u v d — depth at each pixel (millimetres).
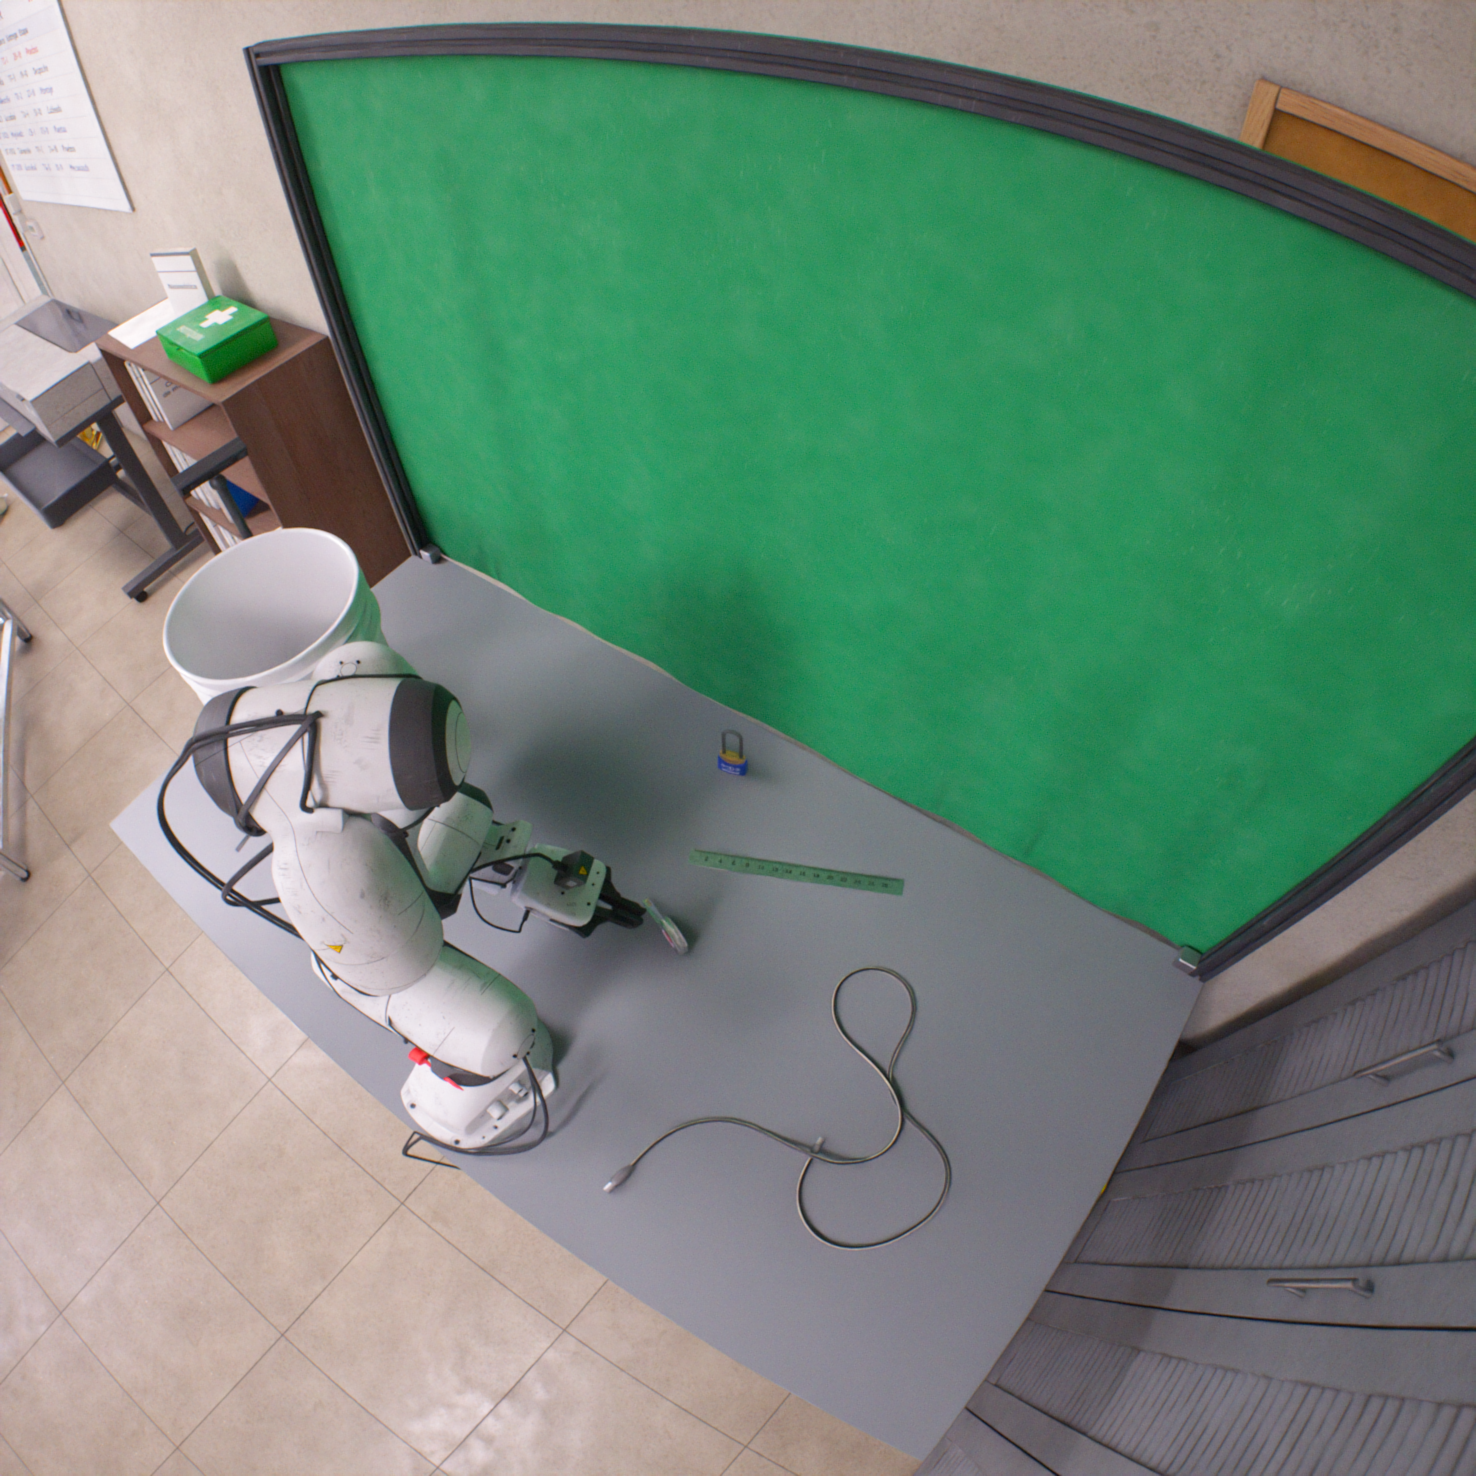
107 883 2053
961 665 1026
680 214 751
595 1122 1051
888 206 633
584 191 788
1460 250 367
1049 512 786
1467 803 902
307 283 1605
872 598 1028
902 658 1078
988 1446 1087
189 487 1103
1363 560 604
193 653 1143
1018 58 628
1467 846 943
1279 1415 582
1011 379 699
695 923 1217
